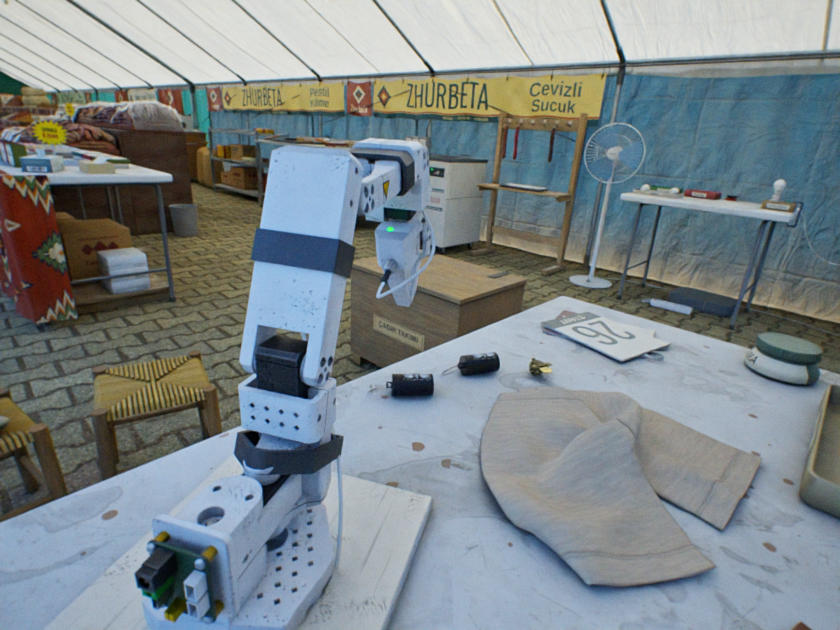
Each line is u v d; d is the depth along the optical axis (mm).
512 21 3716
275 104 6882
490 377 580
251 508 246
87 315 2520
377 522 338
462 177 4184
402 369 585
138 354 2142
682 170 3582
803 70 2972
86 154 2753
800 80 3015
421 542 337
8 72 15250
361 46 4976
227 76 7530
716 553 345
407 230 444
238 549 239
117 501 355
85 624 257
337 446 319
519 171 4520
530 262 4302
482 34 3957
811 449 443
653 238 3598
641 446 446
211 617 227
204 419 1498
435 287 1779
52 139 2748
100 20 7354
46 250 2207
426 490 387
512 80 4268
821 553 351
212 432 1316
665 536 350
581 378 593
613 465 394
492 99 4458
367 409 495
